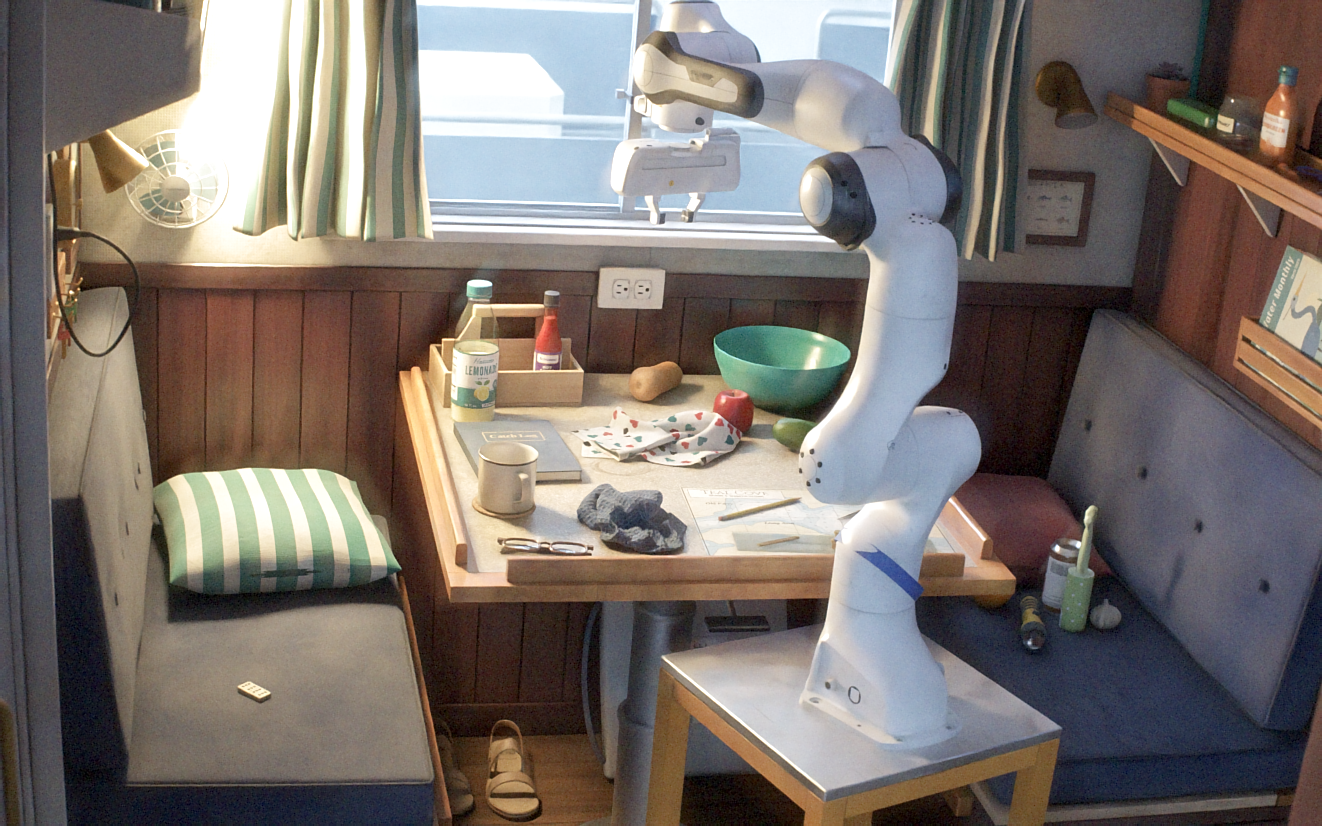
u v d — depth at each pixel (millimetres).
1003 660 3127
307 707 2767
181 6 2548
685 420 3190
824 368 3301
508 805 3448
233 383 3371
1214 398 3190
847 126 2382
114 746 2519
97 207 3214
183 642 2935
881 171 2343
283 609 3077
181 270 3277
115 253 3248
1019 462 3757
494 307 3286
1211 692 3088
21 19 2043
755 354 3497
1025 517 3394
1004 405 3707
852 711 2470
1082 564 3208
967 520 2901
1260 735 2968
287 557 3071
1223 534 3082
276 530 3086
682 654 2613
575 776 3598
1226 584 3051
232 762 2615
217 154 3229
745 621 2726
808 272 3529
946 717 2485
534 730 3725
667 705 2603
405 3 3160
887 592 2446
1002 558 3341
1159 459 3330
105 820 2554
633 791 3233
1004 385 3692
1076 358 3706
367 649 2965
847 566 2455
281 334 3360
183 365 3340
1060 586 3263
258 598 3108
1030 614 3201
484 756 3636
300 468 3452
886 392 2356
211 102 3197
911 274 2315
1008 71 3335
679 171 2786
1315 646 2882
